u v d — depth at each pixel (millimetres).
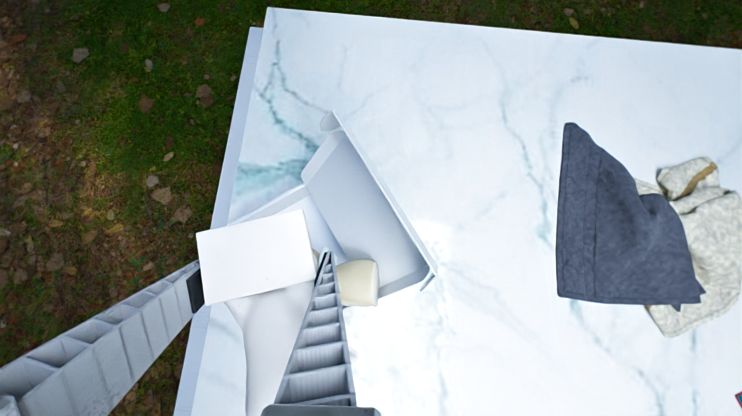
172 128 1469
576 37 641
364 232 441
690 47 637
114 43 1561
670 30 1585
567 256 547
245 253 147
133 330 108
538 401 504
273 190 574
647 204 507
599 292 530
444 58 630
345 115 604
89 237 1363
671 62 630
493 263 548
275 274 145
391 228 401
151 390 1242
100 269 1337
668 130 600
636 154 590
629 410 502
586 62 629
